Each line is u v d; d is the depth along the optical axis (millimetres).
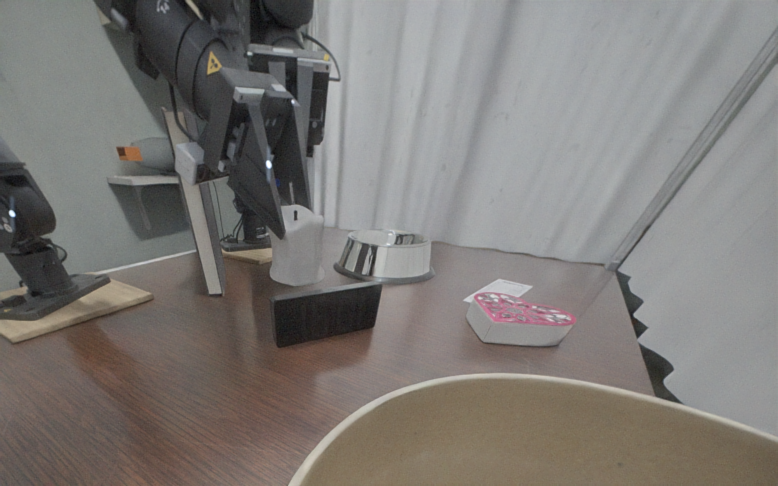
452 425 120
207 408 272
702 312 324
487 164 679
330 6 674
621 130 560
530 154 648
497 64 594
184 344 363
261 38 373
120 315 425
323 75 328
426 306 469
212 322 412
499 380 105
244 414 267
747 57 457
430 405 108
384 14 642
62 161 1059
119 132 1154
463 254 731
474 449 129
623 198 606
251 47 310
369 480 119
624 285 1195
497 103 618
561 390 105
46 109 977
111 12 232
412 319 431
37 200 364
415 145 735
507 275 603
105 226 1246
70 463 222
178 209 1462
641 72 508
